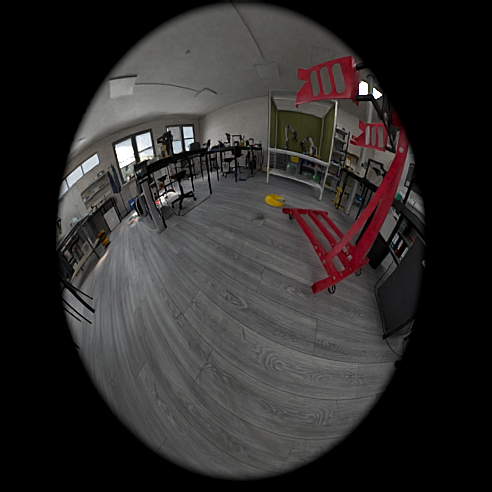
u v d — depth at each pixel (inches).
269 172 82.67
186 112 100.70
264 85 60.92
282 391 9.05
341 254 22.89
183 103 73.79
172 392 7.55
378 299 11.26
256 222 44.00
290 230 39.85
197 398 8.19
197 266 29.36
